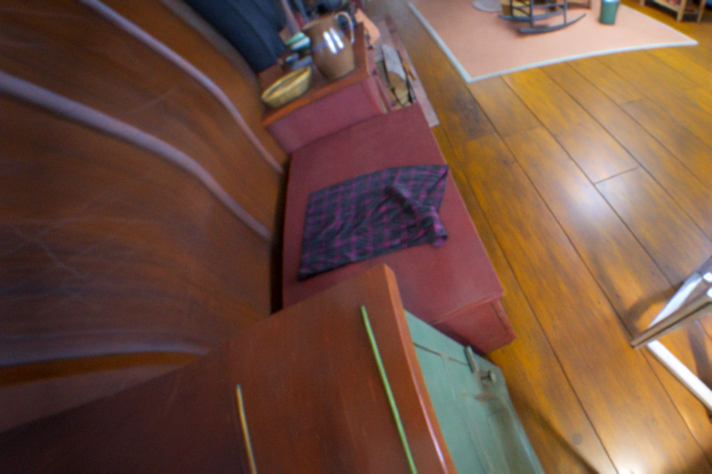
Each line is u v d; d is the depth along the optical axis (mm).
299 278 519
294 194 650
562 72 2060
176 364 228
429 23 2769
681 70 2166
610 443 886
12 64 248
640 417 925
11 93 241
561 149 1591
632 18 2844
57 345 190
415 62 2215
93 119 260
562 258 1235
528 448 724
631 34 2541
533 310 1119
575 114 1767
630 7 3133
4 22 262
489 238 1286
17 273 192
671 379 987
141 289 225
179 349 240
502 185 1447
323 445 177
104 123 264
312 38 562
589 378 993
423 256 557
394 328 226
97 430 165
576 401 955
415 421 192
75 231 214
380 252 558
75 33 290
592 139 1638
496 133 1663
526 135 1652
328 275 534
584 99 1861
